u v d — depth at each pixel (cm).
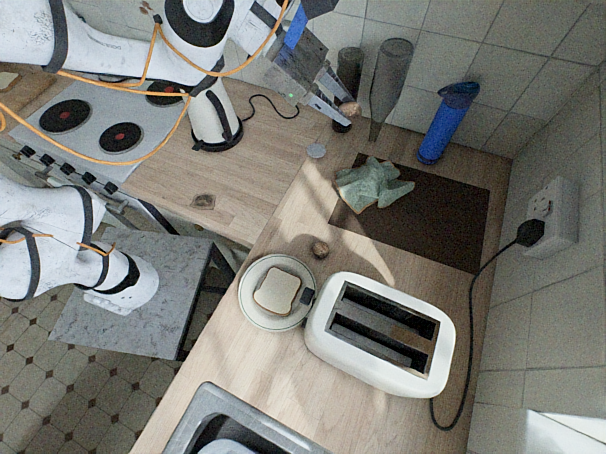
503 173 88.5
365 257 76.4
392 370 46.5
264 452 70.6
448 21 68.9
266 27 46.9
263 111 104.9
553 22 61.2
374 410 59.9
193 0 40.3
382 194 80.7
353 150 94.7
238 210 84.6
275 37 48.8
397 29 75.0
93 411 139.1
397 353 54.1
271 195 86.9
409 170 90.0
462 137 92.1
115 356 150.7
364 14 75.5
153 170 92.8
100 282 68.9
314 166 91.8
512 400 49.3
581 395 37.5
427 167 90.4
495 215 81.5
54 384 145.1
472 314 68.1
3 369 149.1
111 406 139.9
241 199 86.5
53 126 102.6
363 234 79.7
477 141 91.0
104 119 104.8
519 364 51.1
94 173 96.0
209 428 66.9
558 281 50.1
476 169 89.5
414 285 72.4
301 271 73.2
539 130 80.8
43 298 166.8
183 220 105.6
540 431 41.9
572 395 38.7
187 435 58.5
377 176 81.6
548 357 45.3
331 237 79.5
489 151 92.0
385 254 76.7
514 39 66.3
